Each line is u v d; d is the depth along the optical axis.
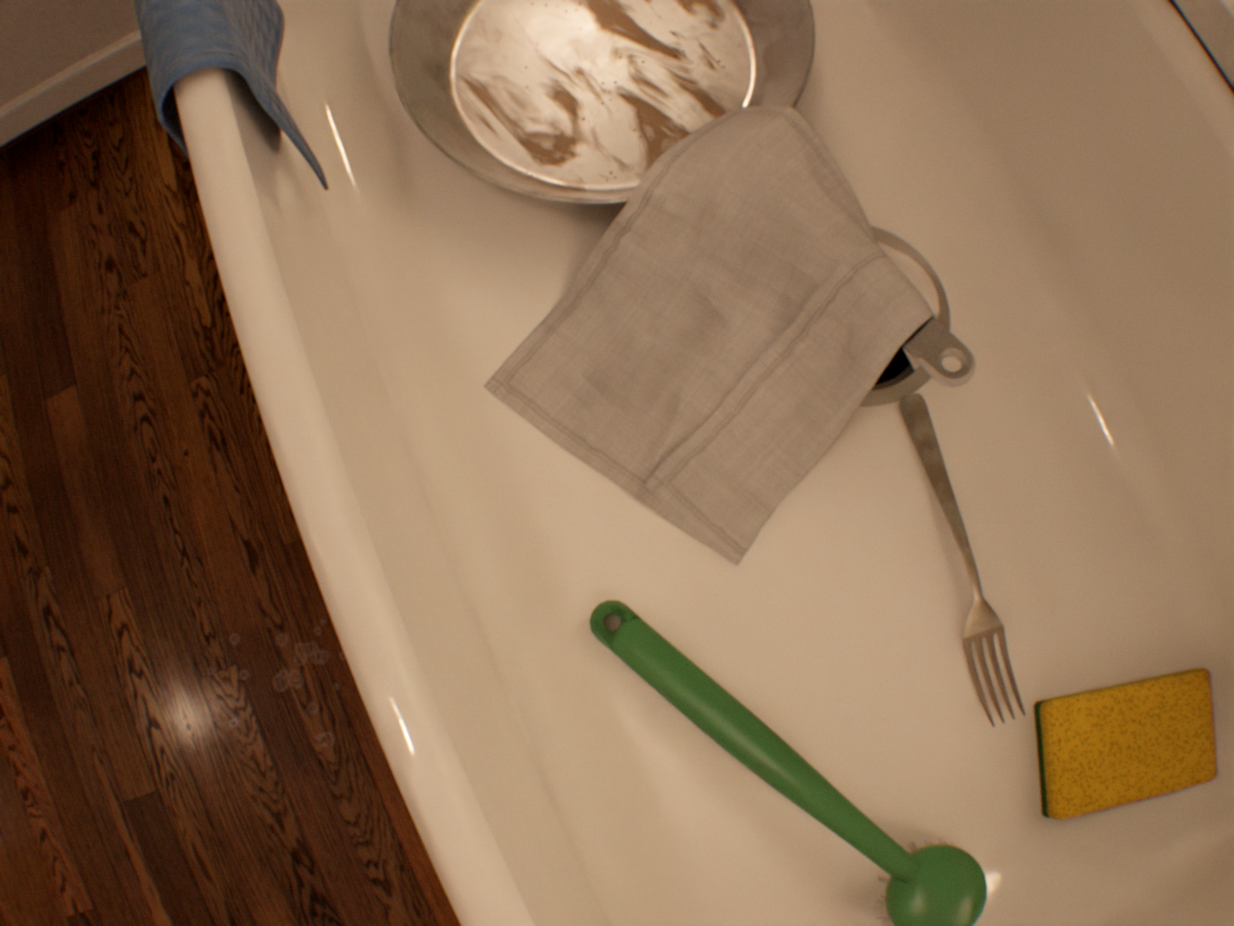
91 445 1.259
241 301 0.365
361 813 1.159
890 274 0.533
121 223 1.333
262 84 0.422
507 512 0.570
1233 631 0.525
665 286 0.589
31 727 1.172
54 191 1.348
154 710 1.182
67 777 1.159
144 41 0.397
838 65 0.636
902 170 0.619
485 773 0.372
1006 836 0.528
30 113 1.224
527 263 0.603
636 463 0.570
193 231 1.328
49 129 1.374
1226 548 0.510
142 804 1.154
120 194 1.344
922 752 0.541
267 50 0.516
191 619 1.209
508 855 0.342
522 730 0.517
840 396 0.544
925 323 0.520
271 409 0.357
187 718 1.181
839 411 0.546
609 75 0.629
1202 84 0.394
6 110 1.192
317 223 0.535
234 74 0.428
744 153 0.563
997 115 0.575
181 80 0.390
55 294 1.309
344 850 1.148
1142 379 0.540
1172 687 0.522
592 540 0.567
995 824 0.530
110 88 1.382
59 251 1.325
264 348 0.361
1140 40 0.417
